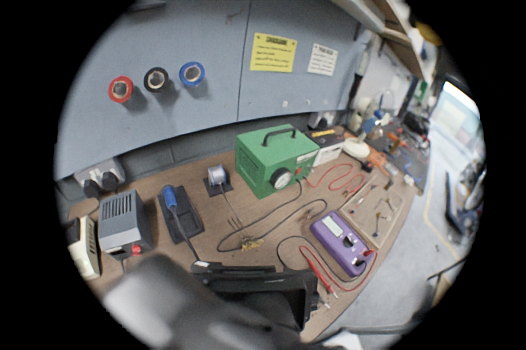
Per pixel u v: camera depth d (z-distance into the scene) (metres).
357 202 0.461
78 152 0.219
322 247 0.360
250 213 0.407
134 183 0.396
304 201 0.461
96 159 0.268
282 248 0.349
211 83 0.366
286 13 0.316
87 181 0.257
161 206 0.347
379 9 0.282
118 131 0.281
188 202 0.373
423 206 1.794
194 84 0.305
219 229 0.359
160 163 0.452
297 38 0.394
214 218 0.378
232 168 0.515
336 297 0.266
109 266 0.209
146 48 0.213
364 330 0.520
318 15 0.357
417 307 0.739
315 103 0.649
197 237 0.332
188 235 0.312
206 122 0.433
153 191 0.394
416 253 1.209
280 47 0.392
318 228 0.364
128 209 0.256
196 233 0.326
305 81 0.536
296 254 0.341
